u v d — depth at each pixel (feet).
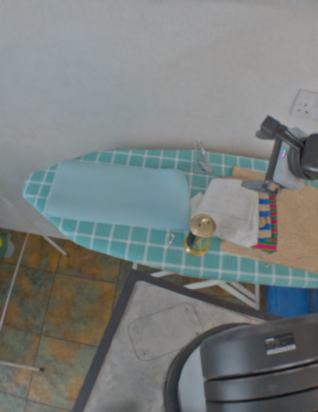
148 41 2.078
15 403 3.844
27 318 4.573
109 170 2.523
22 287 4.838
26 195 2.426
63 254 5.195
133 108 2.679
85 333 4.522
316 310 4.602
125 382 1.059
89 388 1.685
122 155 2.662
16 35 2.078
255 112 2.524
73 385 4.084
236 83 2.300
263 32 1.877
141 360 1.106
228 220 2.276
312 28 1.763
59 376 4.138
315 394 0.499
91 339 4.478
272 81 2.220
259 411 0.514
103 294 4.870
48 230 5.142
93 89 2.531
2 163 3.650
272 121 1.361
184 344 1.145
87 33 2.055
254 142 2.839
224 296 4.931
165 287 2.057
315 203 2.471
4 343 4.321
